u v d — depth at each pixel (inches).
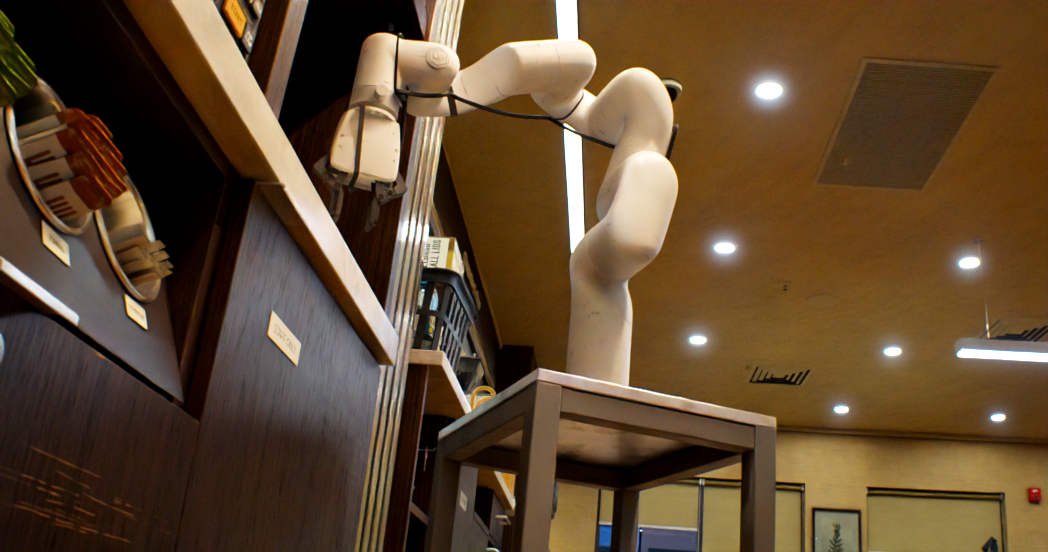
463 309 83.42
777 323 260.30
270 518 40.80
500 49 59.87
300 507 44.88
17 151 24.30
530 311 269.48
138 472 28.72
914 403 317.83
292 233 42.44
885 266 220.18
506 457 58.54
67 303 25.33
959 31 140.38
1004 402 308.90
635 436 52.75
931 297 234.15
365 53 55.68
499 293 259.08
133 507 28.44
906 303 239.15
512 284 252.27
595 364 53.45
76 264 26.70
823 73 154.57
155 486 29.90
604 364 53.46
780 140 174.93
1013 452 346.46
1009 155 170.51
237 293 36.13
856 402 322.13
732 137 175.76
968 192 184.68
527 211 212.11
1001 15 135.66
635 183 55.33
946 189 184.59
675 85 160.39
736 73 157.33
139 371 29.30
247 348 37.42
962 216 194.01
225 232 36.60
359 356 54.32
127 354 28.71
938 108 158.90
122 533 27.76
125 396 27.77
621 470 61.54
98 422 26.23
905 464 348.11
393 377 65.46
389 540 67.22
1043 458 344.50
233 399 36.21
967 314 242.02
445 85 56.54
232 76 32.51
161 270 31.12
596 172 193.02
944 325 250.48
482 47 157.73
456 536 90.77
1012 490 340.64
